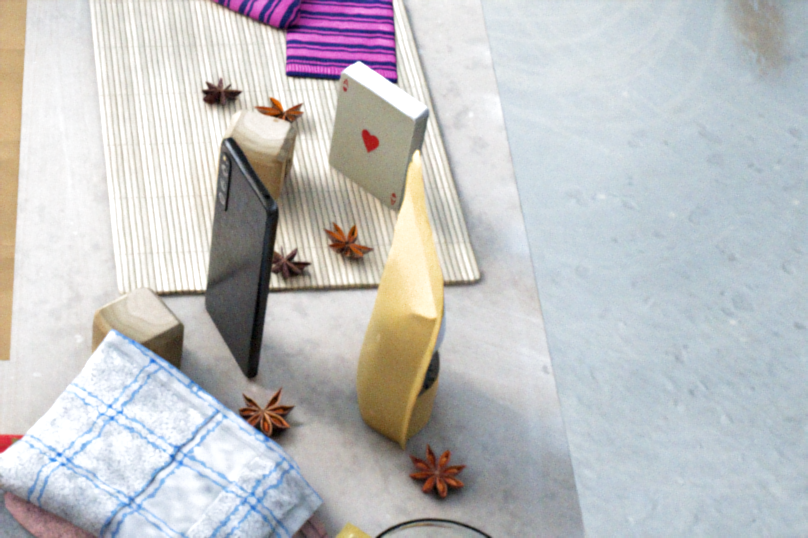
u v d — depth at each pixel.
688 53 2.844
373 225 1.289
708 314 2.470
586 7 2.911
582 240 2.555
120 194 1.300
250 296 1.149
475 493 1.137
